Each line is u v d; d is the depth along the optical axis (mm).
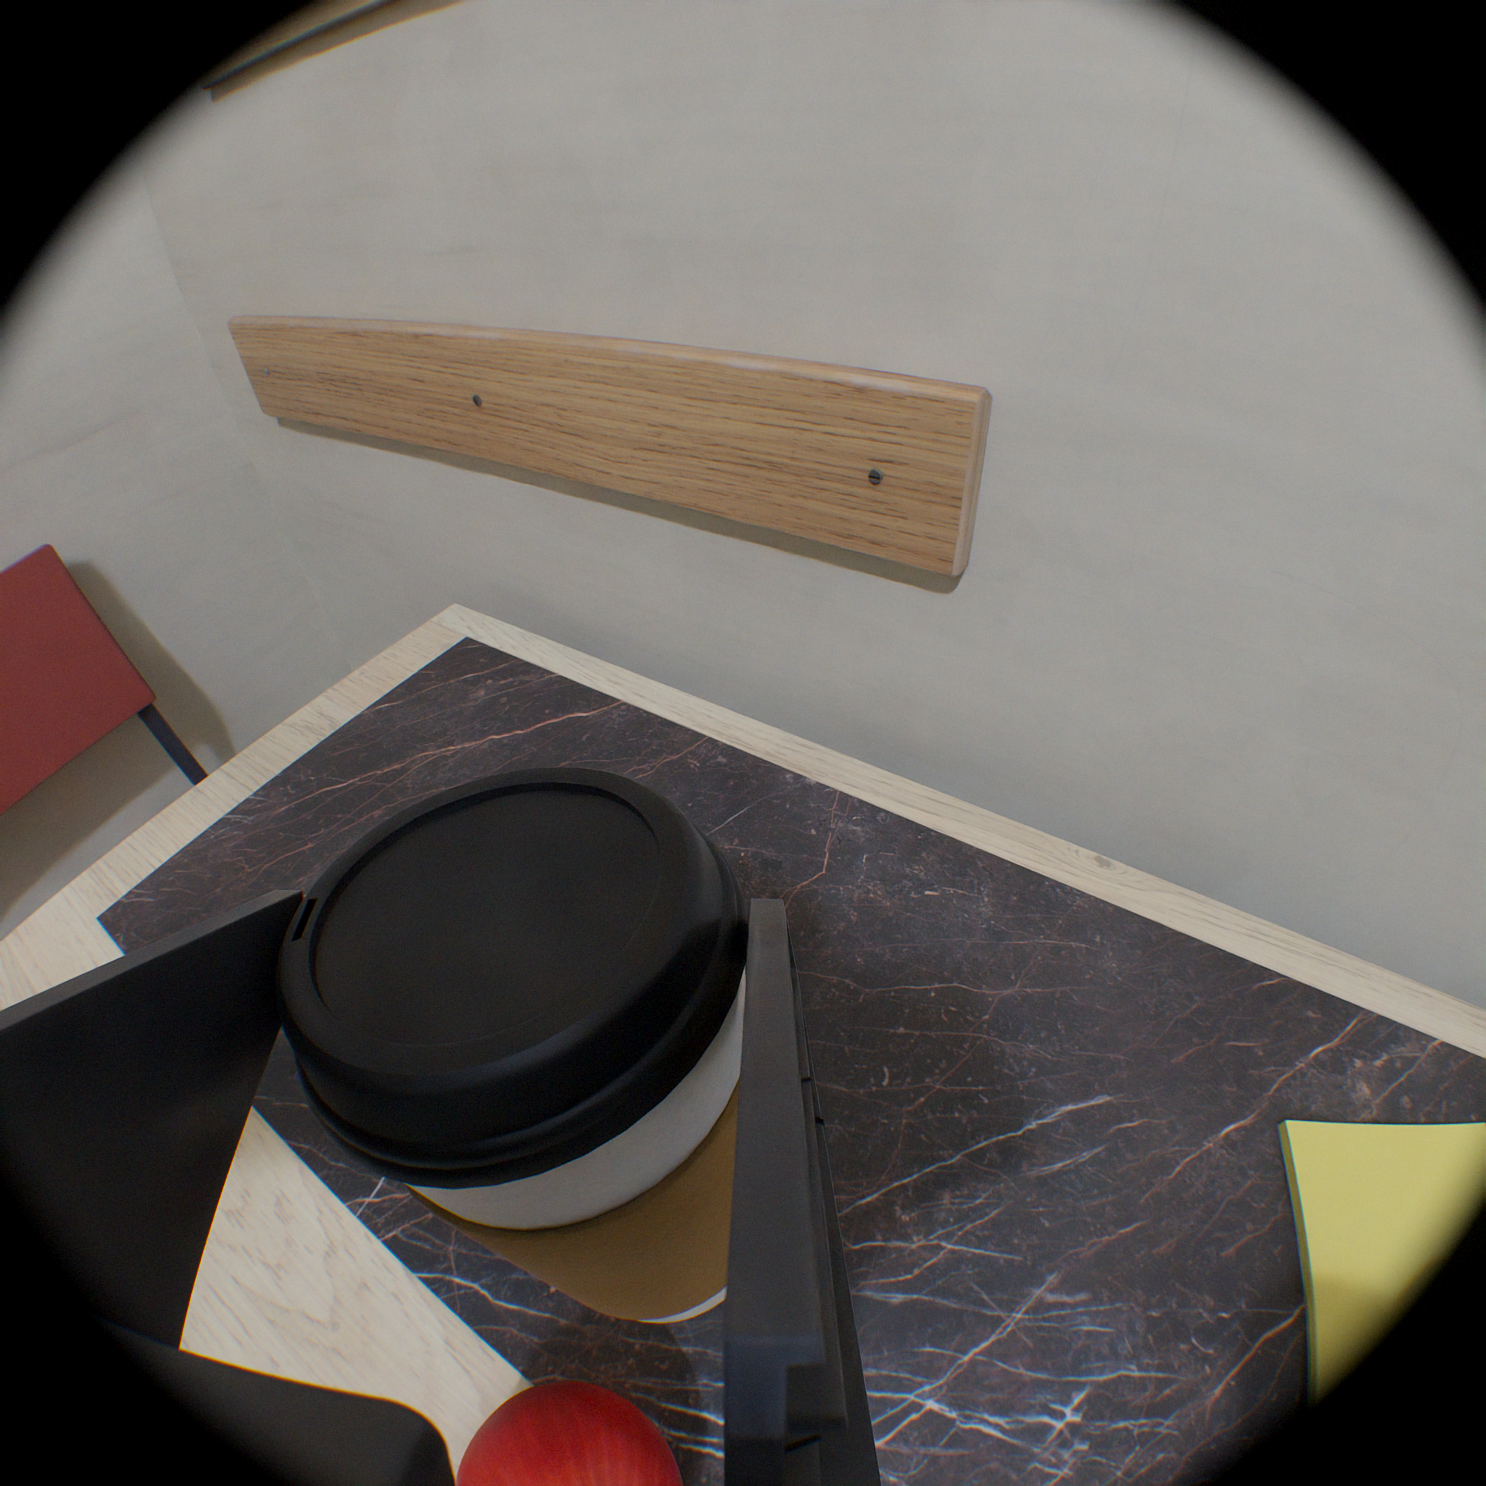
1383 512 269
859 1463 66
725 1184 111
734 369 379
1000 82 252
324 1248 283
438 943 95
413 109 395
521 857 107
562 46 328
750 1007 69
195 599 795
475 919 98
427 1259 280
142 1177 71
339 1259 280
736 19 283
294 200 497
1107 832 454
